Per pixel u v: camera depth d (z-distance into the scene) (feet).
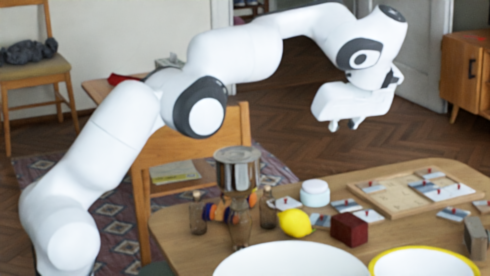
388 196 6.827
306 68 19.680
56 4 16.002
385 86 6.033
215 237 6.267
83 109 16.850
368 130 15.560
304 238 6.208
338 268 5.417
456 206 6.650
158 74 5.251
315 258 5.517
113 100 4.934
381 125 15.796
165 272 7.690
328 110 6.063
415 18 16.505
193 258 5.967
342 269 5.392
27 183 13.605
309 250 5.533
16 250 11.456
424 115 16.266
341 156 14.374
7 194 13.255
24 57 14.651
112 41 16.634
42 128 16.194
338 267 5.419
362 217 6.446
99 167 4.888
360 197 6.850
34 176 13.876
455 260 5.548
